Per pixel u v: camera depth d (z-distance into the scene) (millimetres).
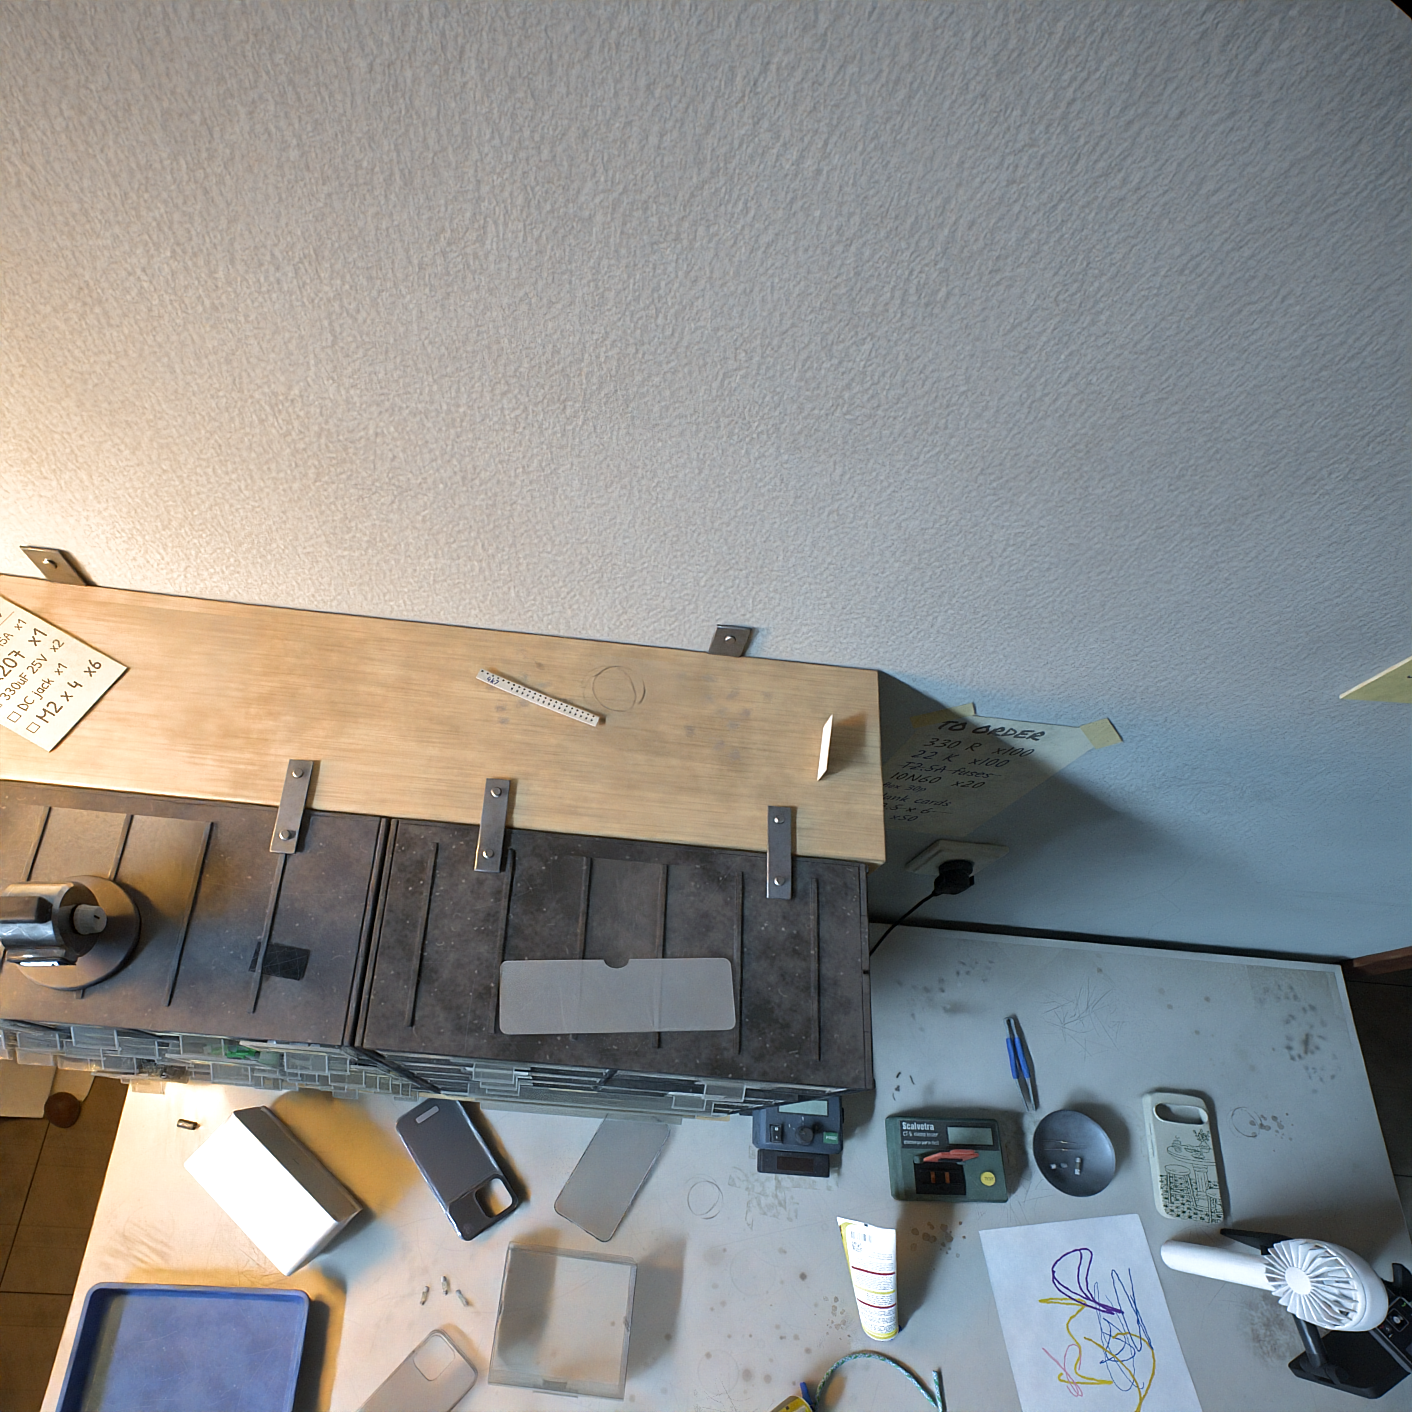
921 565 448
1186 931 1030
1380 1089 1794
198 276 331
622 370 351
